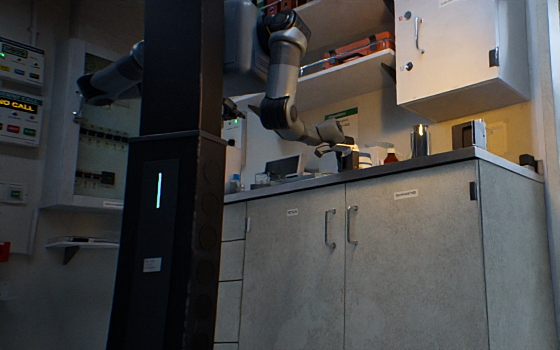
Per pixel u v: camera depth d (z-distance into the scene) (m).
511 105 2.039
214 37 1.544
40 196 2.646
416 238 1.558
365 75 2.261
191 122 1.453
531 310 1.657
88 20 2.848
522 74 1.960
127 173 1.458
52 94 2.741
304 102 2.554
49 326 2.612
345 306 1.666
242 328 1.903
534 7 2.047
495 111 2.073
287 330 1.785
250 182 2.818
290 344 1.767
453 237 1.489
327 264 1.735
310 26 2.473
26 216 2.595
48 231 2.651
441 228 1.516
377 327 1.586
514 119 2.023
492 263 1.482
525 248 1.689
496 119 2.065
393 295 1.572
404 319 1.538
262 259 1.906
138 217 1.422
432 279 1.506
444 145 2.181
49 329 2.611
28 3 2.743
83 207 2.653
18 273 2.547
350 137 2.297
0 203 2.531
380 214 1.646
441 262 1.499
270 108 1.530
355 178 1.713
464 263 1.458
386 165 1.649
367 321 1.610
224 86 1.672
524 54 2.003
